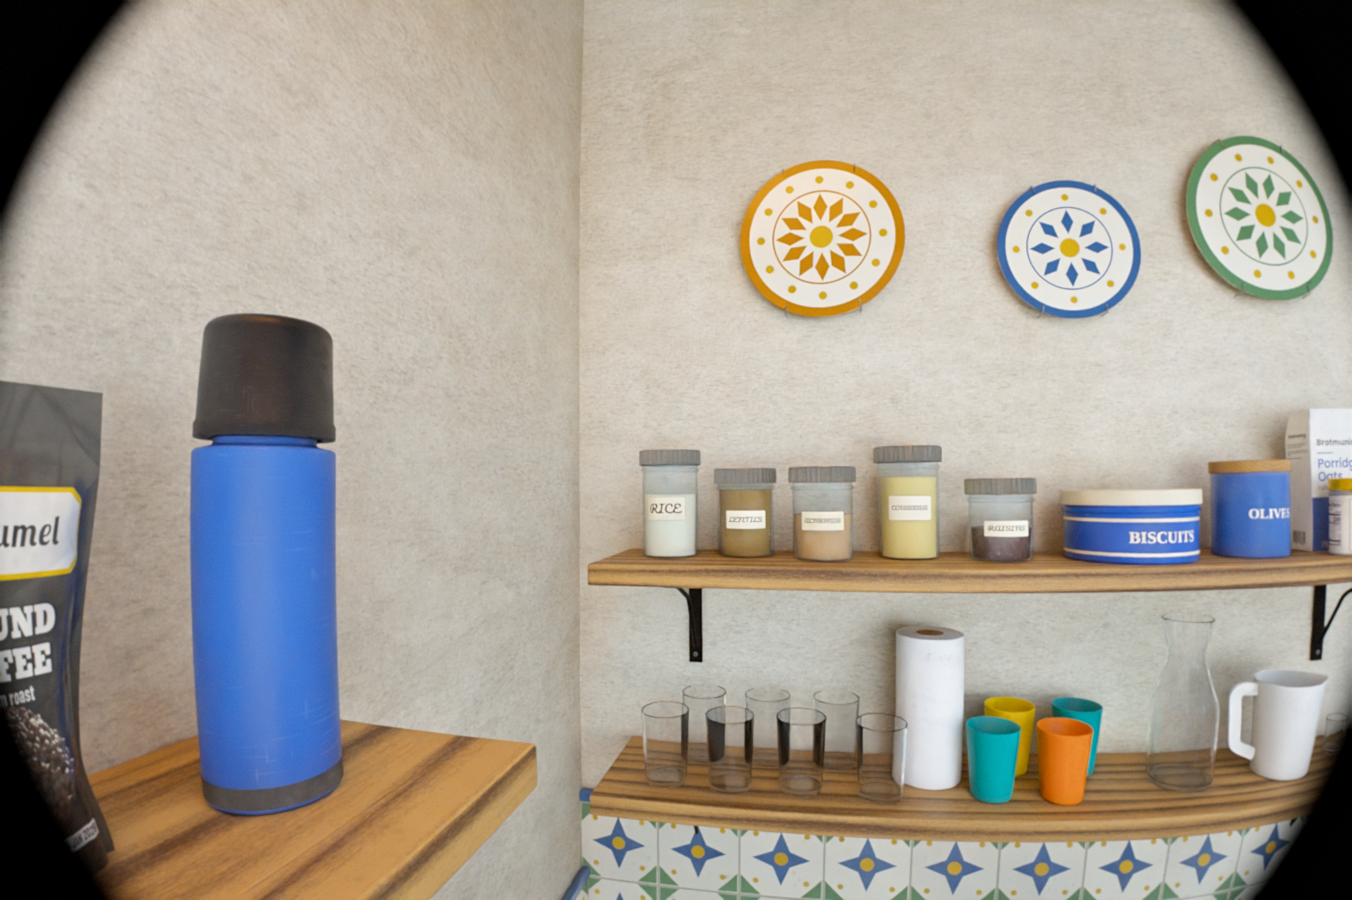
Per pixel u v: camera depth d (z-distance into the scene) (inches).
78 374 12.79
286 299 19.39
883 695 40.92
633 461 44.99
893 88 42.20
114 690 13.36
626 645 44.58
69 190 12.11
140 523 14.42
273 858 10.16
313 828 11.35
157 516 14.91
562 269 43.08
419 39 26.04
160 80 14.22
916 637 35.79
